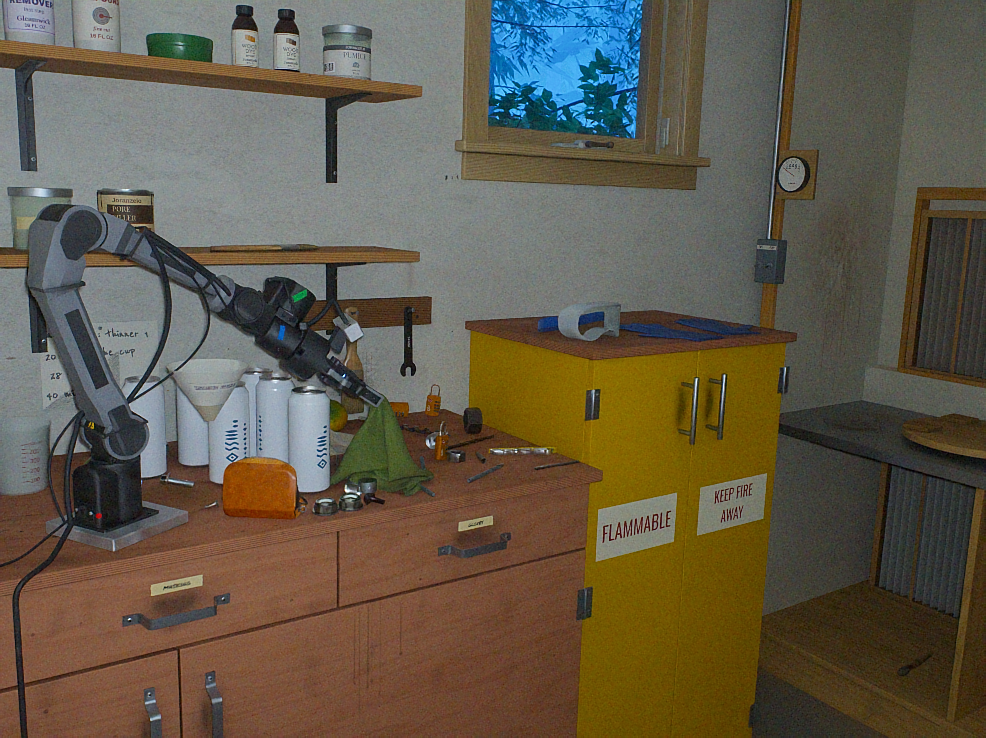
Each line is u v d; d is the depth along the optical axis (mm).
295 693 1371
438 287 2032
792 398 2706
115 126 1604
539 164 2113
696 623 2034
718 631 2083
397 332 1992
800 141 2538
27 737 1130
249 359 1812
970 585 2179
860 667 2498
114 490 1240
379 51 1861
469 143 1964
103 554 1191
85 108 1573
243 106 1724
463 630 1534
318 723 1402
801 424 2551
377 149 1894
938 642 2658
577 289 2259
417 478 1491
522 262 2151
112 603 1194
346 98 1748
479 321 2072
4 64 1442
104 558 1178
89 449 1668
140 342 1677
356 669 1425
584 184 2199
